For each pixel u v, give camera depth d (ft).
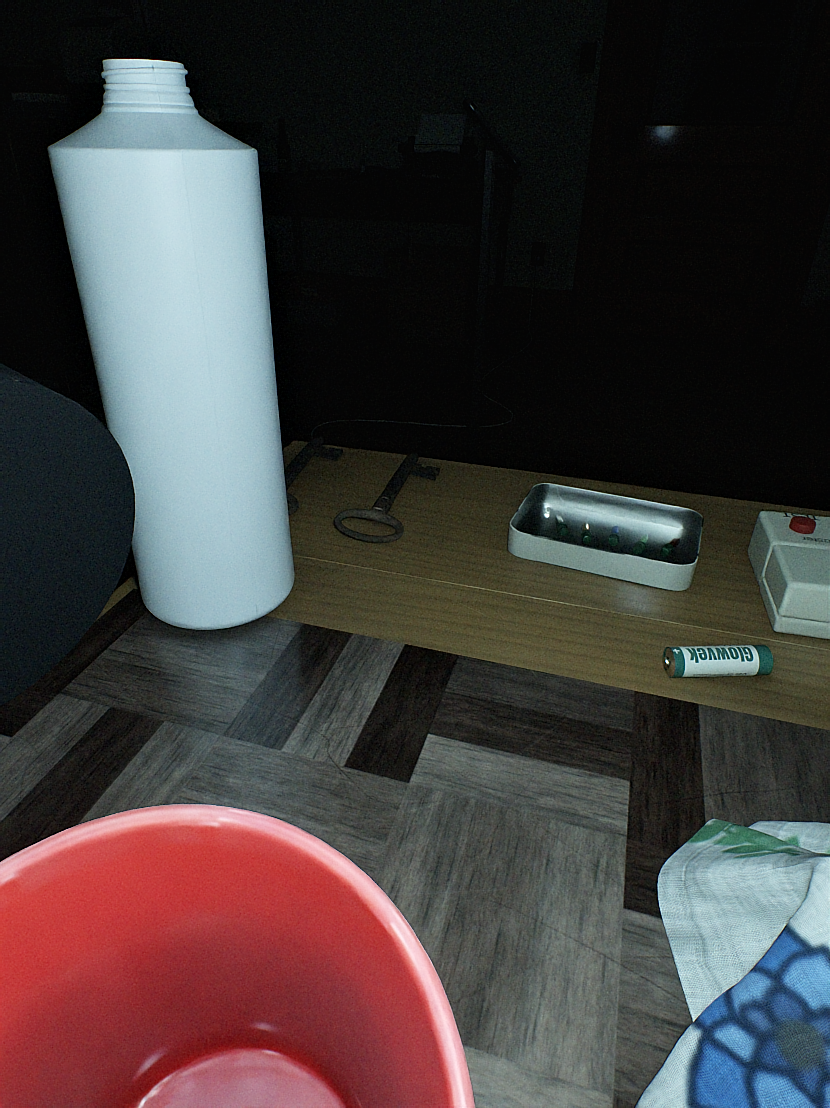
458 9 10.679
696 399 9.418
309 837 0.444
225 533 1.095
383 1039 0.455
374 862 0.821
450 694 1.065
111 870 0.463
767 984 0.595
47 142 5.368
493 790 0.911
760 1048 0.583
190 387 0.971
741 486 7.133
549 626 1.215
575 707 1.043
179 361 0.950
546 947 0.737
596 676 1.105
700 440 8.177
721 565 1.391
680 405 9.207
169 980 0.541
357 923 0.430
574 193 11.435
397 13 10.935
